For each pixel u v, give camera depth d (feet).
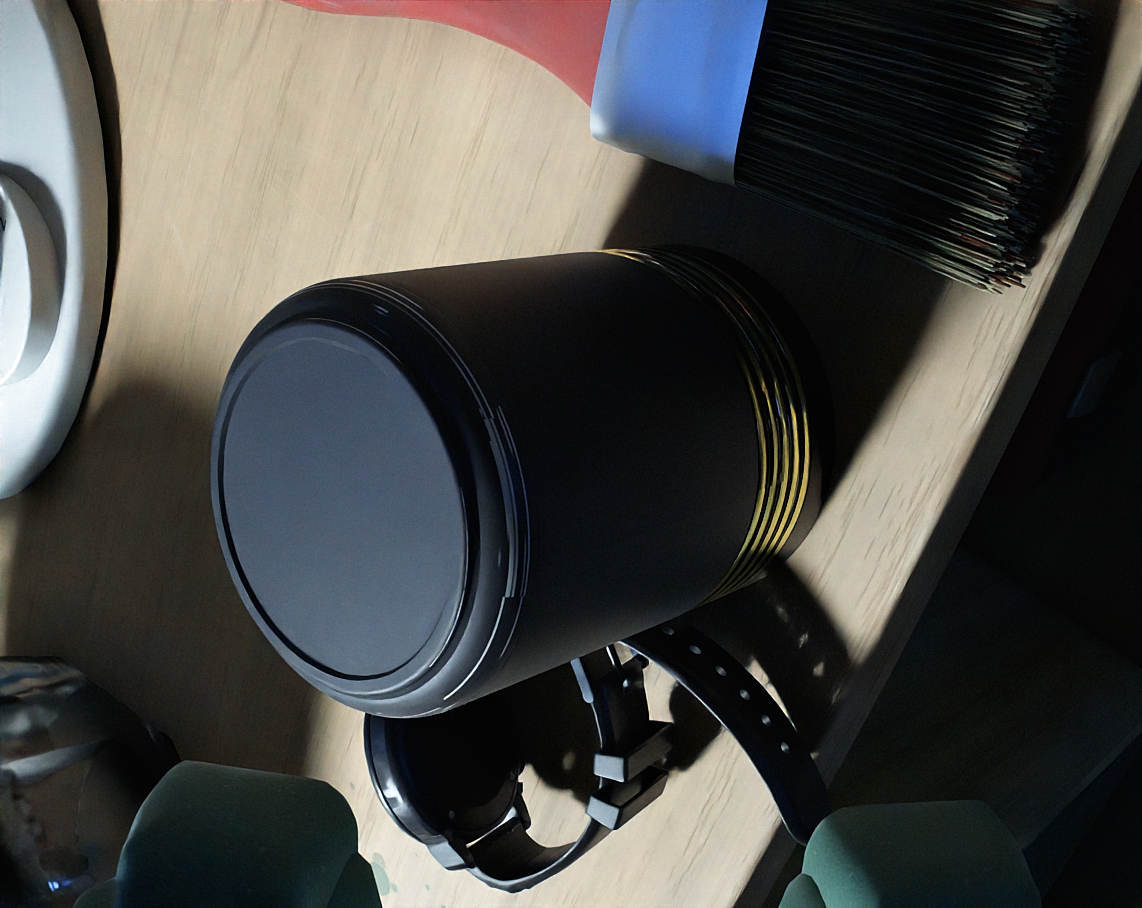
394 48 1.203
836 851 0.351
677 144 0.979
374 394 0.796
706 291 0.965
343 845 0.350
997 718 3.089
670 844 1.151
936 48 0.888
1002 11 0.837
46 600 1.669
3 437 1.566
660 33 0.970
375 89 1.223
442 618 0.787
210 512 1.442
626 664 1.096
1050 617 3.574
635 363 0.865
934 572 1.034
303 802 0.347
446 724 1.147
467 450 0.768
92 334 1.496
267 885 0.324
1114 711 3.273
